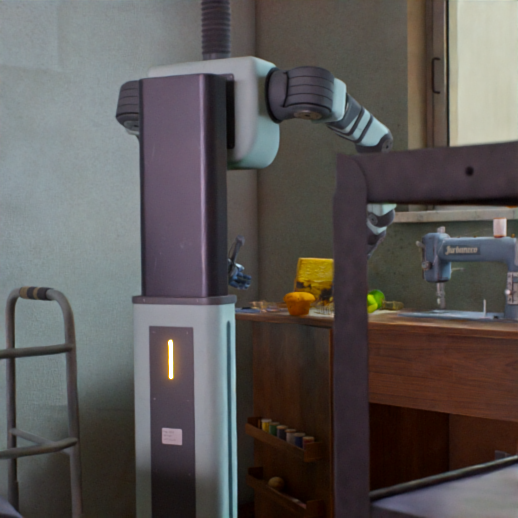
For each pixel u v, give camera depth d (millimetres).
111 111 3170
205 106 2123
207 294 2134
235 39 3512
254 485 3040
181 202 2150
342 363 1145
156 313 2168
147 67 3261
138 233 3246
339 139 3311
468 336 2398
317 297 2894
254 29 3571
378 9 3181
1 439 2929
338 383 1151
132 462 3243
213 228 2134
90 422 3133
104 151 3154
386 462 2770
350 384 1137
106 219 3163
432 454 2906
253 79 2202
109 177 3168
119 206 3195
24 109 2965
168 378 2158
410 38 3114
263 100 2231
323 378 2697
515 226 2857
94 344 3139
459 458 2935
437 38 3144
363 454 1126
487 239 2620
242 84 2207
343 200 1137
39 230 3004
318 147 3377
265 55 3540
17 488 2791
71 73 3070
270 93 2238
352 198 1127
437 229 2747
